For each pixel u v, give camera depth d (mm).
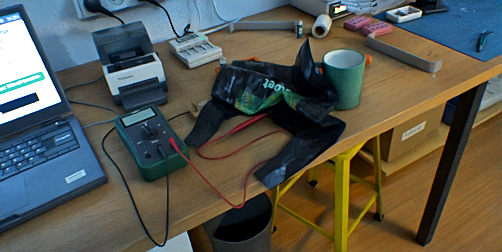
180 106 767
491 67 785
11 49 664
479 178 1516
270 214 1158
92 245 507
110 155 658
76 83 885
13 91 679
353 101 695
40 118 711
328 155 637
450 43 882
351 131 654
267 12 1156
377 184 1300
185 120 725
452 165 1044
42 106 708
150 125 656
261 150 633
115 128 723
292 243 1345
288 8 1168
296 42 966
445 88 737
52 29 895
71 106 803
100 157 656
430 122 1455
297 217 1238
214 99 736
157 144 591
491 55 821
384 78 786
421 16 1022
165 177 601
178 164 604
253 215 1291
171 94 809
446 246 1284
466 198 1441
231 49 967
